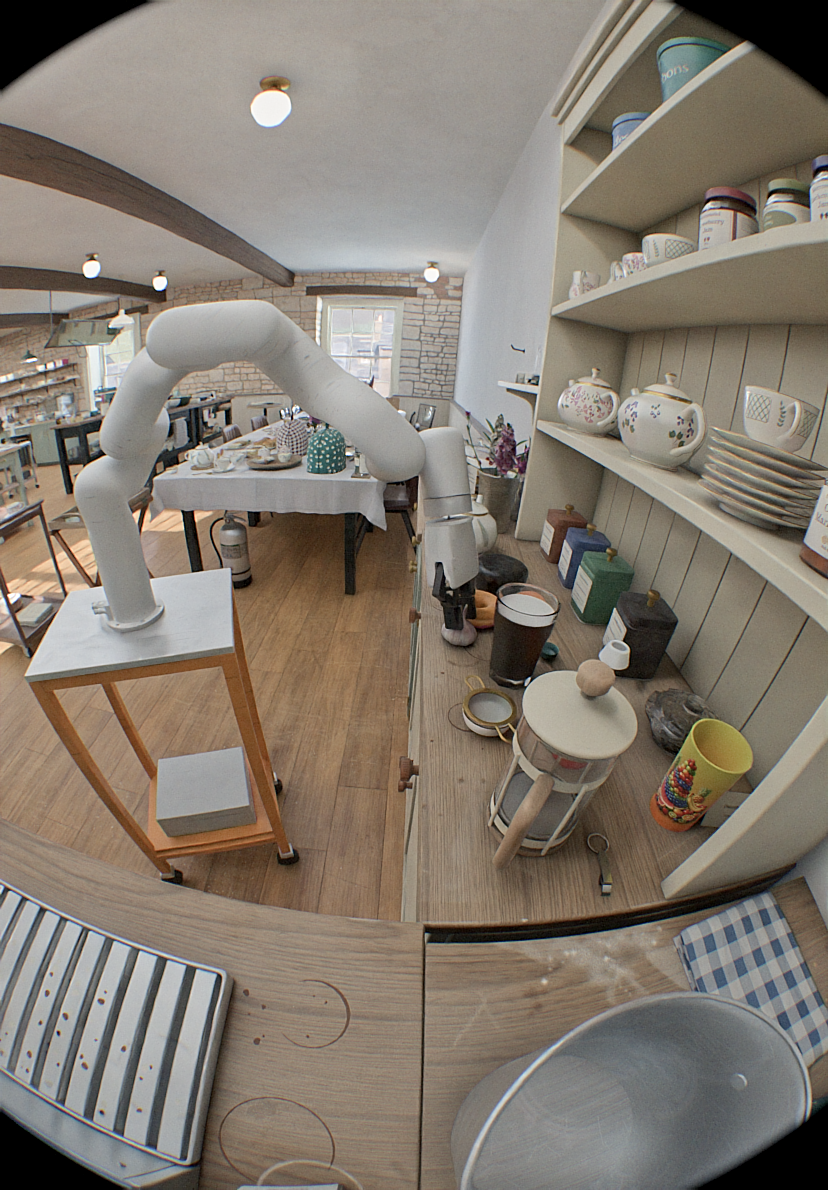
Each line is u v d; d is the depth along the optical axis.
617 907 0.323
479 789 0.457
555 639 0.733
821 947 0.220
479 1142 0.078
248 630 2.188
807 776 0.211
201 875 1.043
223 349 0.436
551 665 0.667
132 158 1.345
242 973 0.256
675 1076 0.131
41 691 0.567
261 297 5.397
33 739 1.329
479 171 1.968
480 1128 0.093
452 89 1.074
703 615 0.607
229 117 1.198
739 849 0.267
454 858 0.379
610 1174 0.088
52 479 5.146
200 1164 0.093
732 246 0.245
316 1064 0.197
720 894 0.327
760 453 0.307
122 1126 0.099
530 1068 0.109
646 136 0.316
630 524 0.882
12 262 2.183
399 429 0.514
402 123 1.426
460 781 0.466
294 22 0.546
